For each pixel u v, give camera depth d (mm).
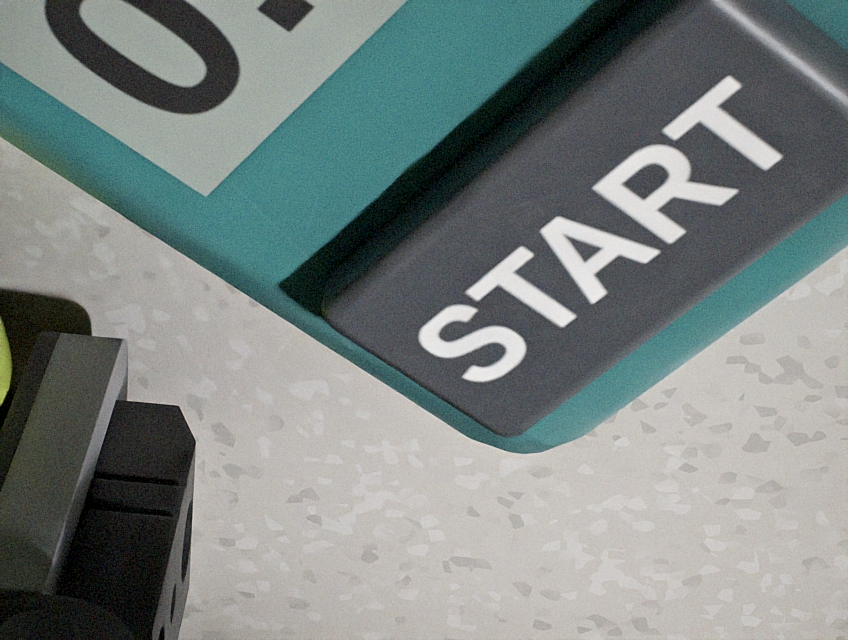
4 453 150
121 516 151
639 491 182
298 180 122
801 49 108
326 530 190
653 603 192
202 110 119
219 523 191
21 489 146
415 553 191
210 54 116
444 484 184
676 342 129
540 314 122
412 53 115
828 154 112
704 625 193
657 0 108
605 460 180
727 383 172
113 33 116
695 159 113
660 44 108
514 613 195
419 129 119
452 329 124
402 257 120
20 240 169
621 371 131
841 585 187
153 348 176
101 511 152
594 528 186
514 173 115
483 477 183
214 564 195
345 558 192
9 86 120
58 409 156
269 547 193
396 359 126
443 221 118
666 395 173
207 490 188
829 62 109
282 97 118
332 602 197
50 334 166
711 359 170
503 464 181
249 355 176
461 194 117
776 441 176
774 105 110
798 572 187
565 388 126
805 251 123
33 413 155
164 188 124
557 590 192
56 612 130
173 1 114
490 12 113
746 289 125
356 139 120
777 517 182
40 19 116
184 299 172
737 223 116
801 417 173
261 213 124
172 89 118
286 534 191
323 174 122
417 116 118
